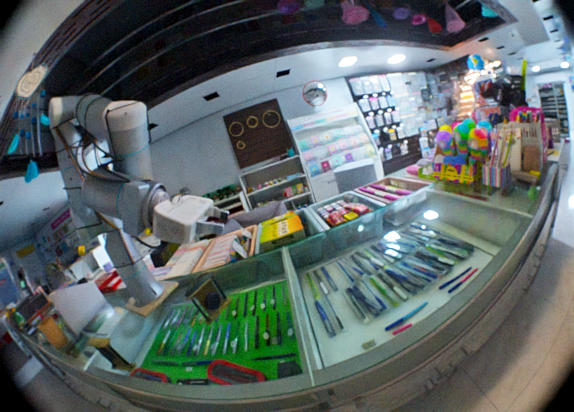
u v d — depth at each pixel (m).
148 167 0.355
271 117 2.608
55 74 0.913
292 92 2.576
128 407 0.217
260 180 2.790
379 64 2.236
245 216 2.063
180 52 2.175
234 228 1.864
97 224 0.396
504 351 0.291
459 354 0.305
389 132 2.742
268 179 2.801
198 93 1.701
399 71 2.654
